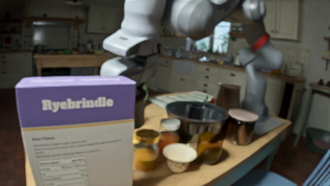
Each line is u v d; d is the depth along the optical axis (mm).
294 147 2061
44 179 258
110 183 327
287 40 2482
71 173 282
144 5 350
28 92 224
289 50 2556
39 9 3727
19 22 3810
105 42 370
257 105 877
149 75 519
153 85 4752
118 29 5581
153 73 537
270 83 2378
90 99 275
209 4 363
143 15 362
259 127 817
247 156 580
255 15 598
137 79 468
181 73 3890
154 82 4708
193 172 489
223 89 773
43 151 251
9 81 3564
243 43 3263
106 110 293
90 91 272
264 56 794
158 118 885
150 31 385
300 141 2230
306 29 2274
